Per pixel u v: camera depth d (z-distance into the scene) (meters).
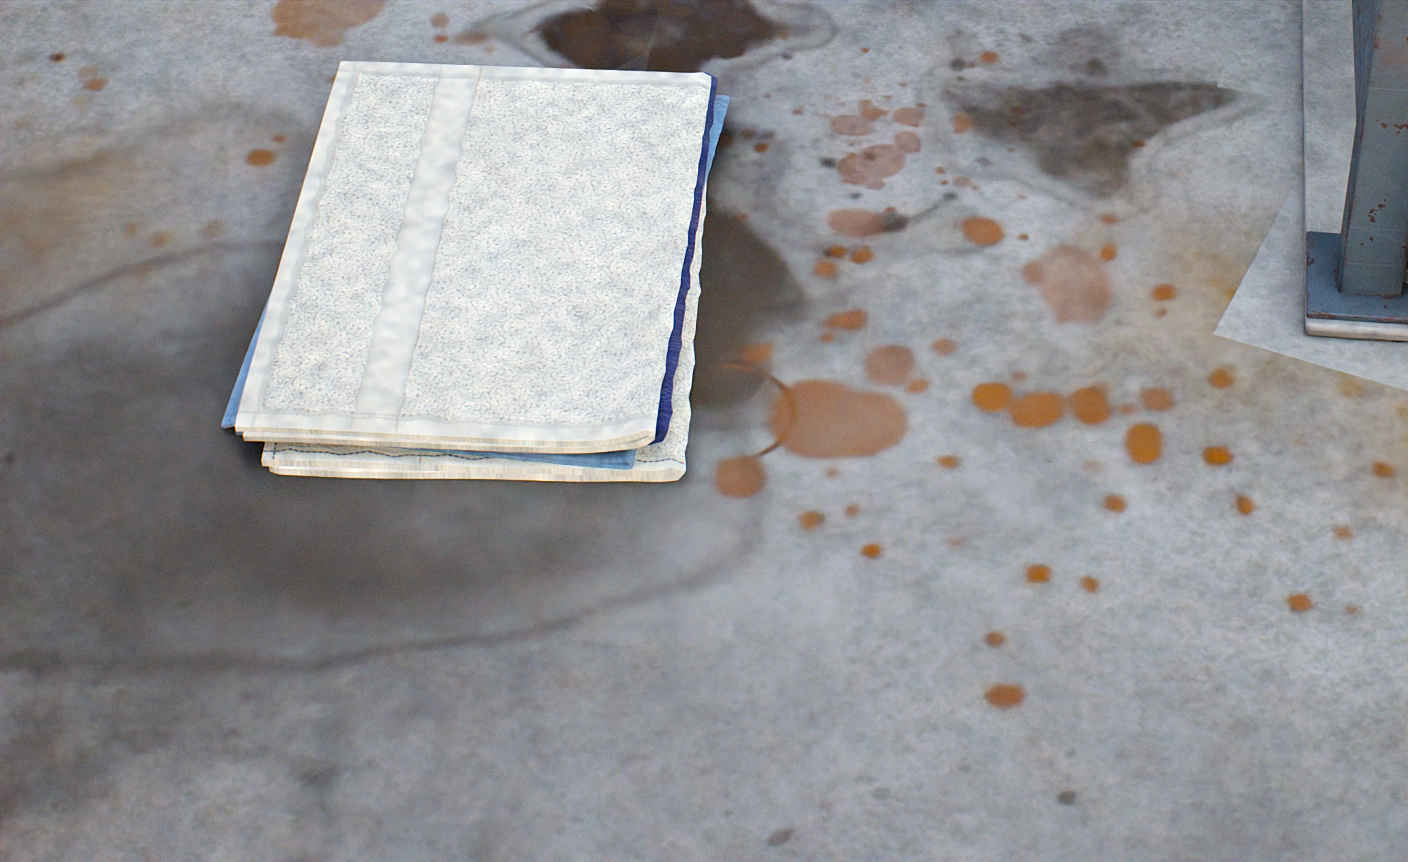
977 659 1.247
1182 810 1.182
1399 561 1.296
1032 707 1.226
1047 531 1.308
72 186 1.477
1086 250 1.460
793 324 1.412
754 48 1.583
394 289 1.381
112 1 1.603
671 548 1.294
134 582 1.263
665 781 1.188
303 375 1.332
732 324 1.410
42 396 1.354
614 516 1.308
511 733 1.206
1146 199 1.491
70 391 1.358
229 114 1.527
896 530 1.306
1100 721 1.220
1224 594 1.279
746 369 1.386
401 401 1.321
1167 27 1.606
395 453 1.321
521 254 1.403
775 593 1.274
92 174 1.485
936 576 1.285
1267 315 1.424
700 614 1.263
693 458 1.339
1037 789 1.190
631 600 1.268
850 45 1.587
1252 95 1.560
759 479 1.329
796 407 1.367
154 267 1.430
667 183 1.447
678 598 1.270
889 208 1.481
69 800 1.163
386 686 1.223
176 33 1.582
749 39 1.588
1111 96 1.557
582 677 1.232
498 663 1.236
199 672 1.224
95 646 1.232
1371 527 1.312
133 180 1.483
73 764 1.179
